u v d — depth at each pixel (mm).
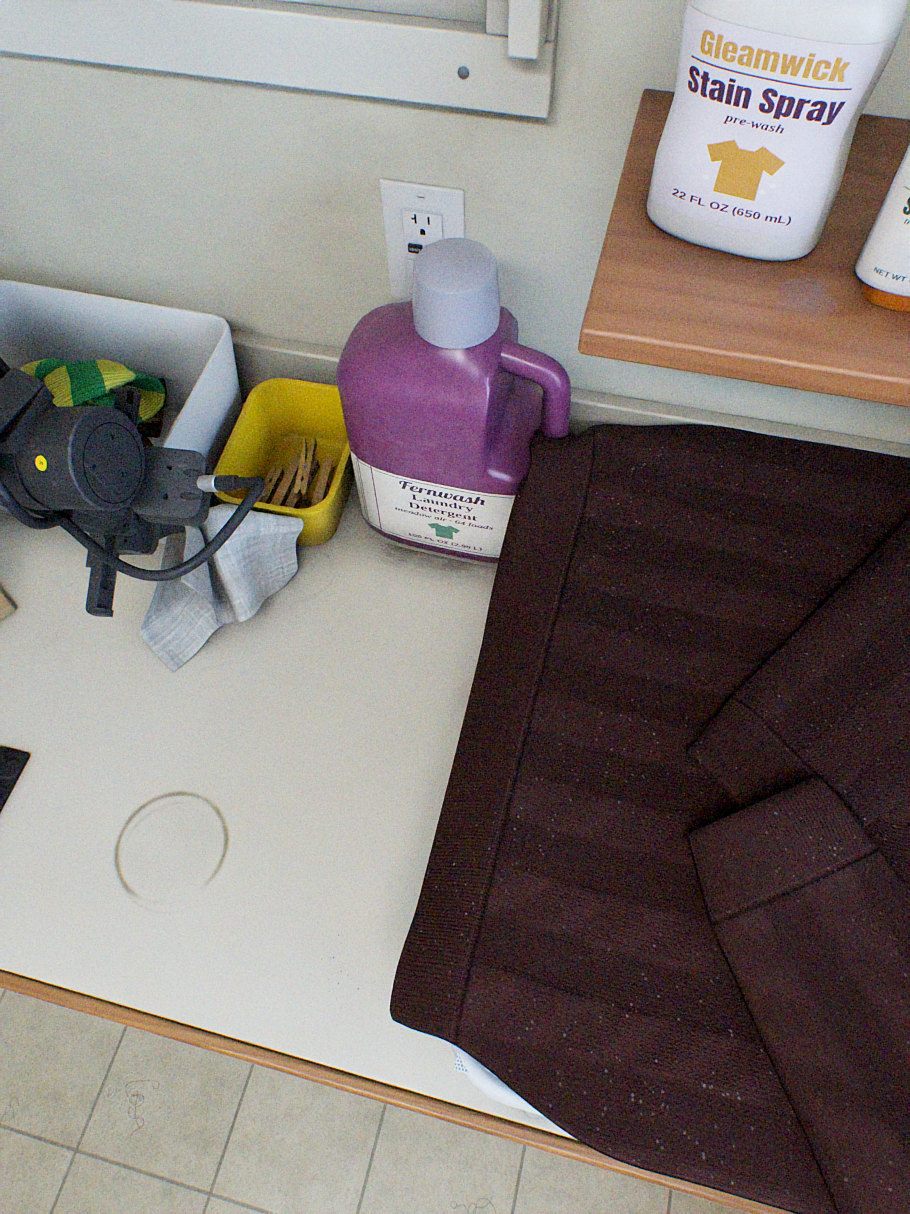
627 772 596
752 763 579
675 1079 501
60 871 693
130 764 738
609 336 464
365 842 699
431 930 557
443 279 605
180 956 659
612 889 557
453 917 552
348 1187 1335
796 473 719
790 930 526
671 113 454
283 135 678
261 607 813
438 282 604
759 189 452
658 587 670
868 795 568
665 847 570
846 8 376
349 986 646
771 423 794
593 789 591
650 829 576
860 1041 496
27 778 733
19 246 855
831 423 786
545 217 682
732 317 466
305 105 652
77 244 833
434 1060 620
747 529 696
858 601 641
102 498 514
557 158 638
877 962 517
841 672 613
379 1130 1372
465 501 750
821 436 785
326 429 893
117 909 678
